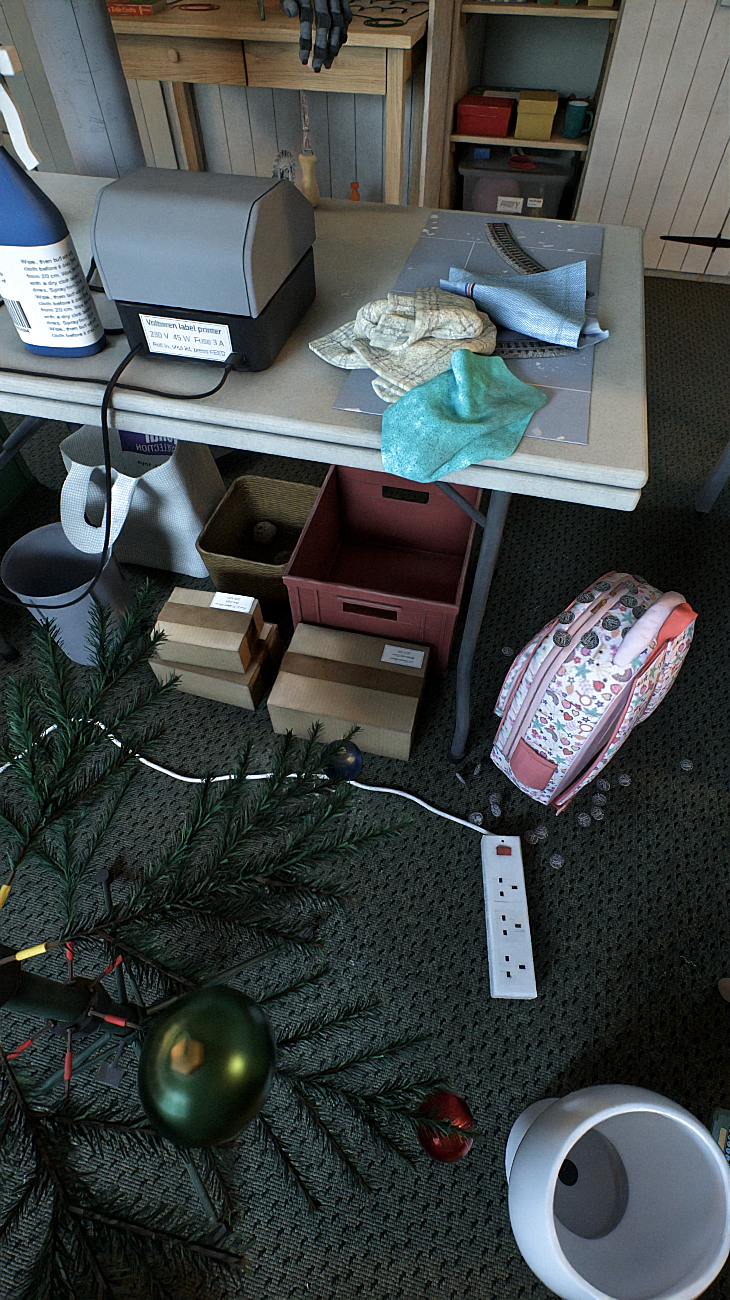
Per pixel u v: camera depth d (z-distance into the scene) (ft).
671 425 6.126
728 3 6.029
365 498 4.717
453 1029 3.072
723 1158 2.019
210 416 2.092
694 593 4.797
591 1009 3.122
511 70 8.791
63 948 3.297
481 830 3.637
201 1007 0.865
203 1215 2.665
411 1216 2.661
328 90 6.073
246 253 1.875
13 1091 1.403
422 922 3.370
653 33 6.352
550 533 5.204
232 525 4.885
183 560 4.813
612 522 5.283
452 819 3.698
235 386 2.157
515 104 7.472
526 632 4.571
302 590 3.926
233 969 3.017
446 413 1.941
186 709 4.182
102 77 3.912
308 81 6.057
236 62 6.080
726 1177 1.992
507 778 3.875
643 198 7.440
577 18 8.229
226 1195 1.746
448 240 2.889
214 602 3.971
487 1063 2.988
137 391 2.140
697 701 4.210
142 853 3.599
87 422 2.254
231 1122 0.811
